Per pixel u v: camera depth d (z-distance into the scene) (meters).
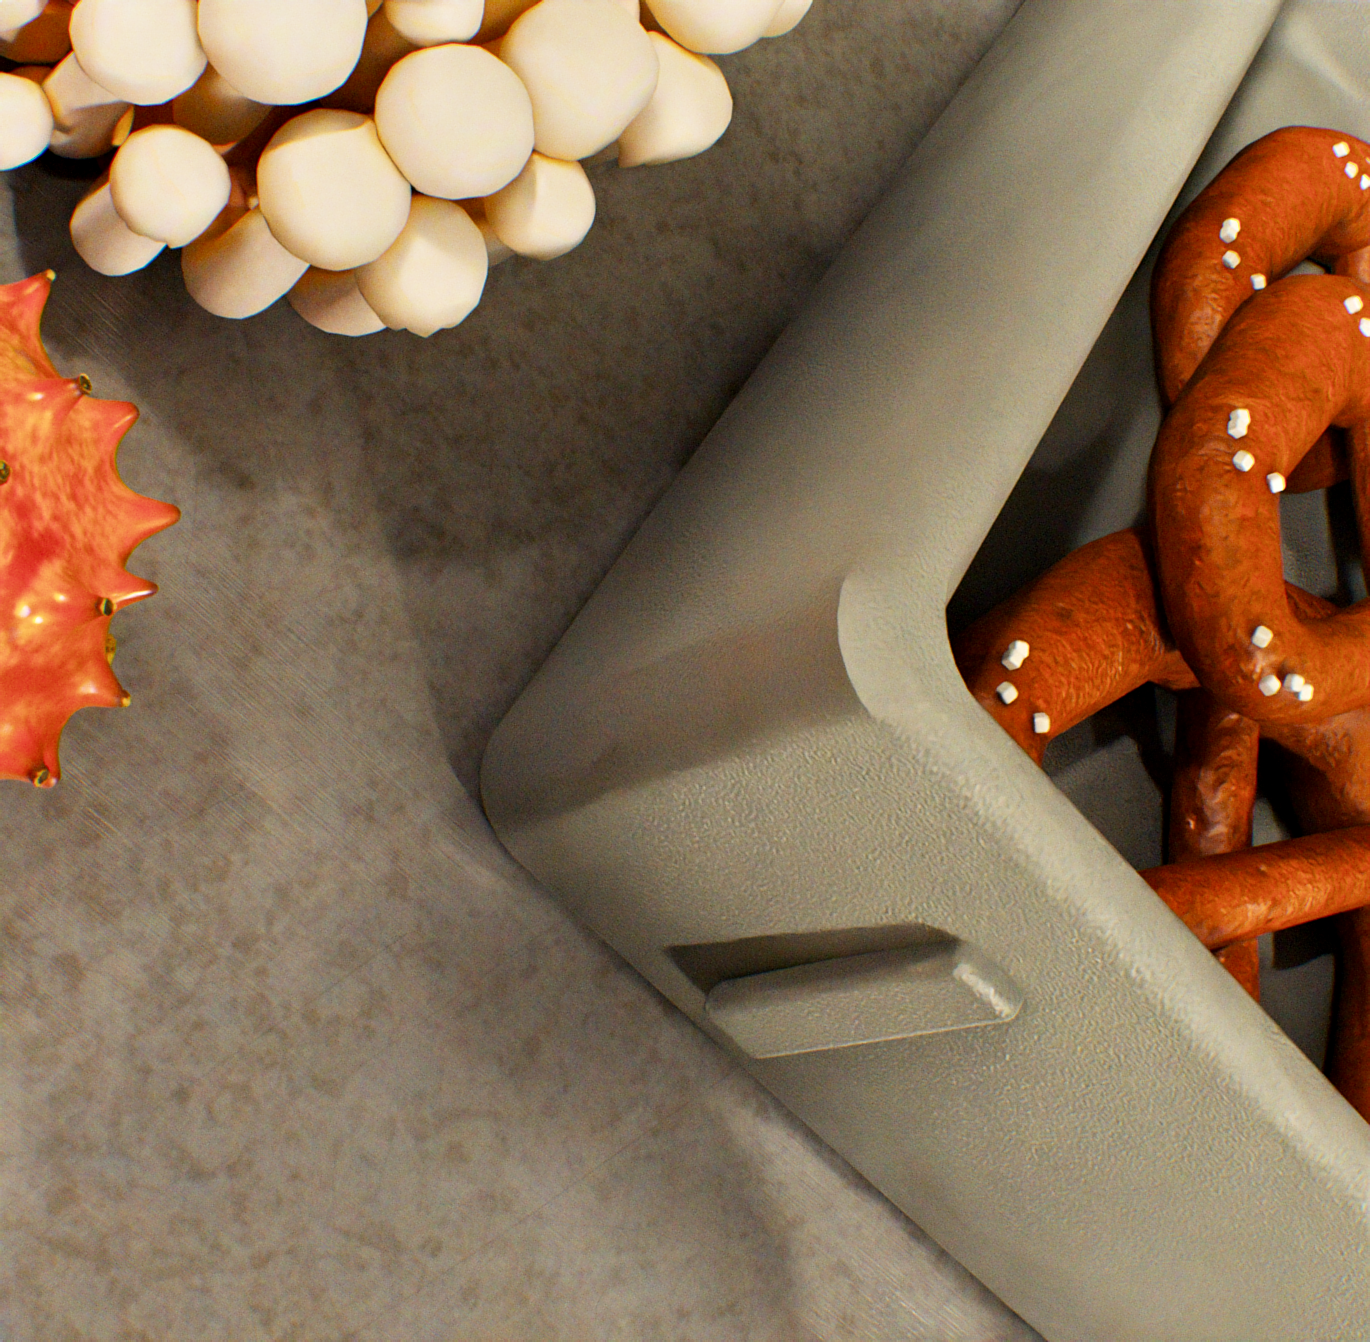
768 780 0.227
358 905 0.264
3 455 0.179
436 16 0.219
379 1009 0.263
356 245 0.221
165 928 0.248
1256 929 0.324
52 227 0.260
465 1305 0.260
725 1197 0.288
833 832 0.229
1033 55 0.342
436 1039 0.267
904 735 0.209
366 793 0.269
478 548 0.289
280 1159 0.249
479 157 0.220
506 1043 0.273
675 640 0.241
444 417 0.291
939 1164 0.281
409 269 0.230
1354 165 0.388
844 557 0.215
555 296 0.309
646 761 0.240
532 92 0.229
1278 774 0.369
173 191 0.216
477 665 0.284
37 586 0.182
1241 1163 0.240
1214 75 0.271
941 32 0.382
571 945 0.283
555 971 0.280
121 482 0.197
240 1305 0.241
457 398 0.293
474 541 0.289
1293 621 0.309
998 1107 0.259
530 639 0.291
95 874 0.244
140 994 0.244
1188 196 0.397
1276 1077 0.228
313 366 0.280
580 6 0.230
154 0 0.208
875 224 0.336
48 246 0.259
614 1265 0.274
